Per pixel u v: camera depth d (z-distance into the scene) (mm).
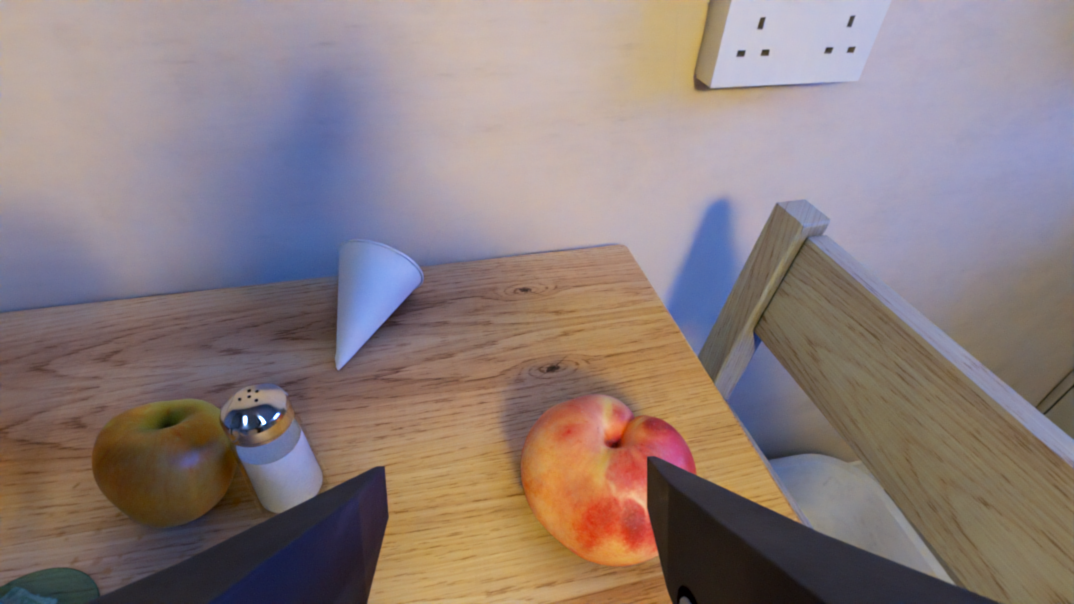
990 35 527
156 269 475
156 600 52
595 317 463
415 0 391
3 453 342
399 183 478
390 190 480
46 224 429
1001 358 968
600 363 422
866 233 668
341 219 487
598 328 453
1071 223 757
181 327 434
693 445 368
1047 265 811
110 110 389
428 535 314
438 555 305
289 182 454
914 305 794
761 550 59
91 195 423
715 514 70
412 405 384
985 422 282
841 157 580
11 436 352
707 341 489
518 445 362
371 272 415
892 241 689
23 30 349
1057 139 642
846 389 362
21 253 439
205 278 492
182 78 387
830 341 373
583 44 439
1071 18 537
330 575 74
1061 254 801
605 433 290
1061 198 716
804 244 392
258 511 320
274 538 66
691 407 393
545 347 433
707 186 562
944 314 829
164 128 405
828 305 373
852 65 472
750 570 60
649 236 587
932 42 516
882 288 346
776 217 405
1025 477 266
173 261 474
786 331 410
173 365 403
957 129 594
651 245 596
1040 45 549
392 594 289
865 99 540
